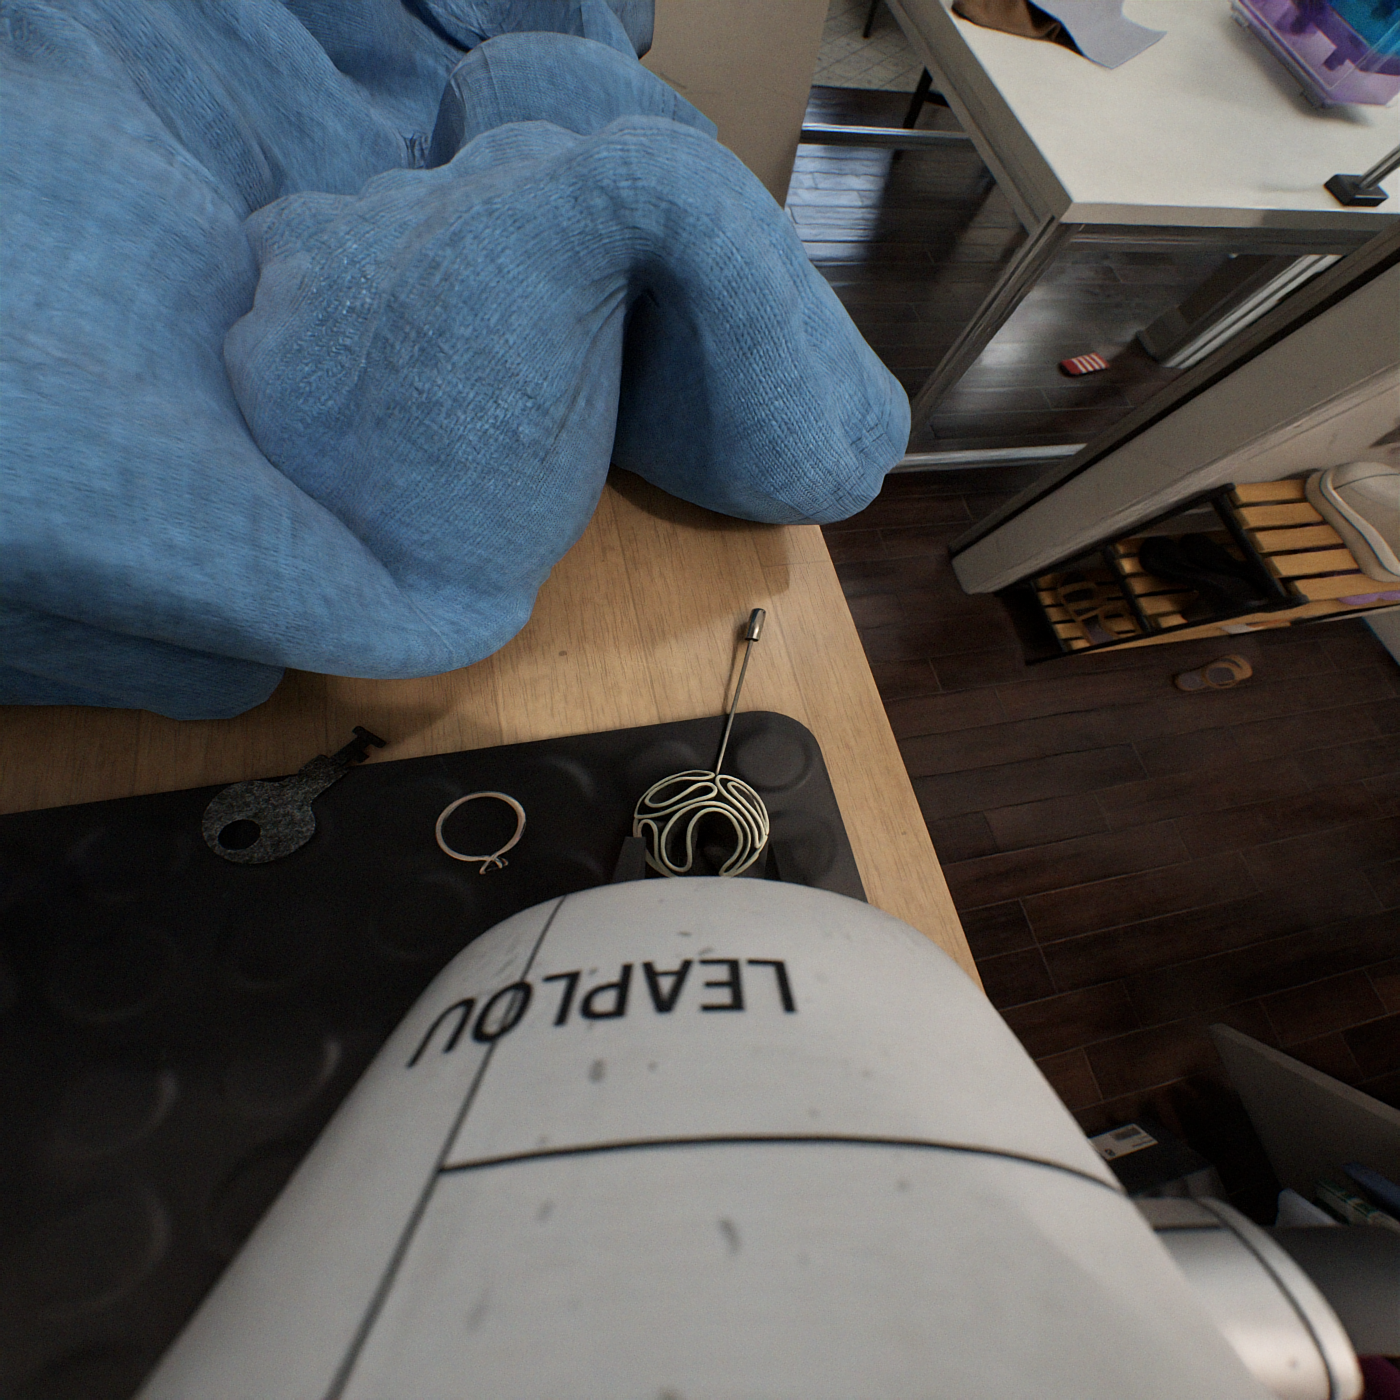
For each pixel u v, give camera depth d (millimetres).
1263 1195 906
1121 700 1201
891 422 110
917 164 1818
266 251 79
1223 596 808
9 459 53
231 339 80
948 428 1419
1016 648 1214
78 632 72
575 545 139
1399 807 1196
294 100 127
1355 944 1076
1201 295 1479
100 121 66
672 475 119
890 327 1525
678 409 101
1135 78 654
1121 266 1764
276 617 73
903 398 117
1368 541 703
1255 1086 919
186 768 111
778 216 78
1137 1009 983
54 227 62
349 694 120
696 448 105
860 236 1648
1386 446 723
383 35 144
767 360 82
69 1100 89
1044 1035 948
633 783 118
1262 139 641
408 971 101
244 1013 96
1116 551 935
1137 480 781
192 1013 95
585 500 107
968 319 1578
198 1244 85
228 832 105
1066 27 660
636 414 117
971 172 1842
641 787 118
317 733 116
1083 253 1762
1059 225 581
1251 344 619
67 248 63
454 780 113
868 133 1472
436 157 144
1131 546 934
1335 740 1236
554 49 126
